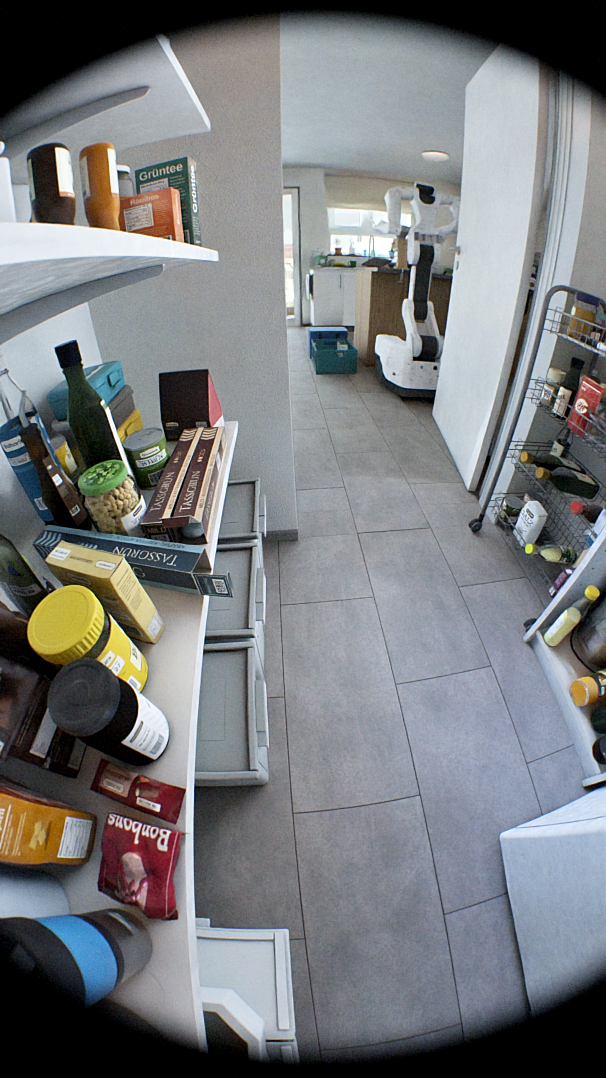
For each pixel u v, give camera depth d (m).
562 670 0.765
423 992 0.292
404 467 1.625
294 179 3.031
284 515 1.186
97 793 0.216
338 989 0.314
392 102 1.247
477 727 0.752
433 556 1.196
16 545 0.442
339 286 3.752
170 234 0.307
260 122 0.393
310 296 4.206
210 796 0.639
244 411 0.905
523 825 0.517
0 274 0.085
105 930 0.104
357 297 2.850
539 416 0.984
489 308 1.108
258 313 0.723
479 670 0.871
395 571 1.147
